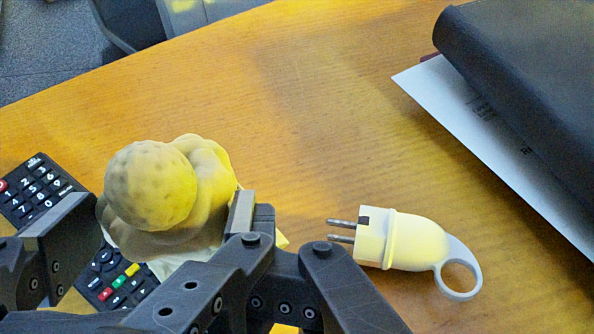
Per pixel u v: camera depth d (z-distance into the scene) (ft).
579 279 0.873
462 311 0.843
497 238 0.930
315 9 1.421
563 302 0.848
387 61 1.266
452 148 1.074
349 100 1.178
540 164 0.933
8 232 0.969
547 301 0.850
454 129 0.995
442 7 1.410
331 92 1.198
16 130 1.146
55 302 0.434
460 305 0.849
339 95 1.190
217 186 0.482
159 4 3.745
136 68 1.276
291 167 1.053
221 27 1.379
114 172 0.387
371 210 0.855
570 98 0.842
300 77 1.236
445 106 1.037
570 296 0.854
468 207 0.976
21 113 1.182
